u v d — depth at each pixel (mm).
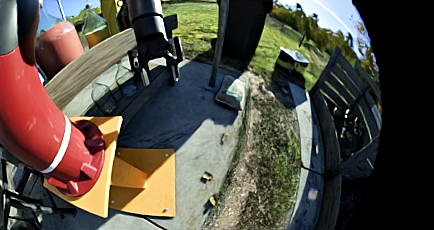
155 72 1105
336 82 538
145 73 299
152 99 1116
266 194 516
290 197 434
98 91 1263
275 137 776
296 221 270
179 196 608
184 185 651
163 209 547
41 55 216
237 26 1169
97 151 214
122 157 765
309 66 1735
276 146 719
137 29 217
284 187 499
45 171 105
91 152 209
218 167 704
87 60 350
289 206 387
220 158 742
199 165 726
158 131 904
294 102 999
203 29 2511
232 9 1031
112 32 2238
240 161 712
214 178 661
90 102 1156
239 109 924
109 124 268
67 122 168
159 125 937
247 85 1189
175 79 276
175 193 622
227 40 1514
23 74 56
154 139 864
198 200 583
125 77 1096
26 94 66
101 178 187
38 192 451
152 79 1038
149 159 755
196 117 965
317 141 630
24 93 62
